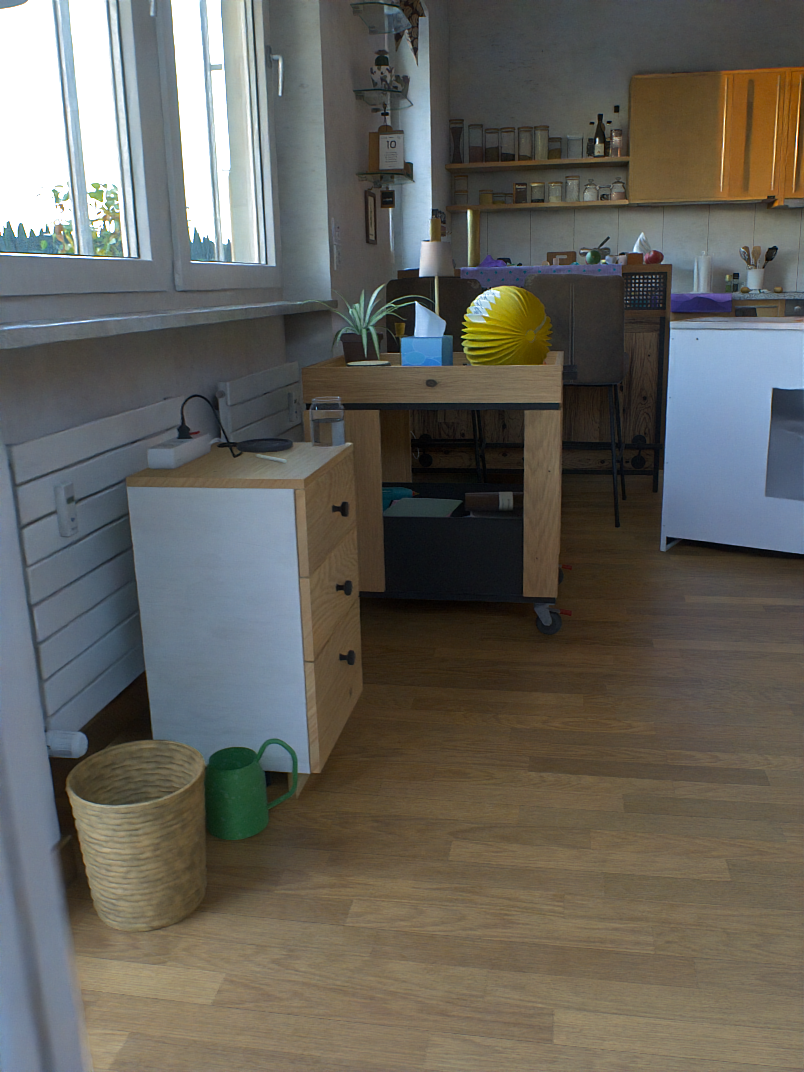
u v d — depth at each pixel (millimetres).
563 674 2441
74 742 1676
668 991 1338
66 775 1937
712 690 2321
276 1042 1265
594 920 1495
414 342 2573
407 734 2137
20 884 305
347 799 1871
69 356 1942
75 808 1460
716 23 5944
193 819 1493
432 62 5549
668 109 5811
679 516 3452
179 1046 1260
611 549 3559
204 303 2652
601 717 2195
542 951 1428
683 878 1594
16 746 304
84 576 1854
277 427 3049
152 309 2323
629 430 4430
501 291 2638
